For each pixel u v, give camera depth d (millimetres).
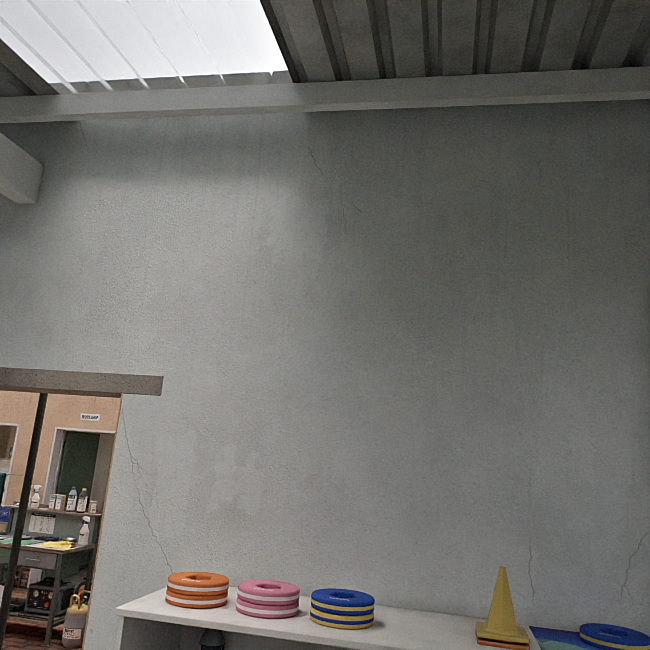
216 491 2237
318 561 2112
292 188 2471
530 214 2260
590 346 2110
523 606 1960
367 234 2363
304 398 2257
